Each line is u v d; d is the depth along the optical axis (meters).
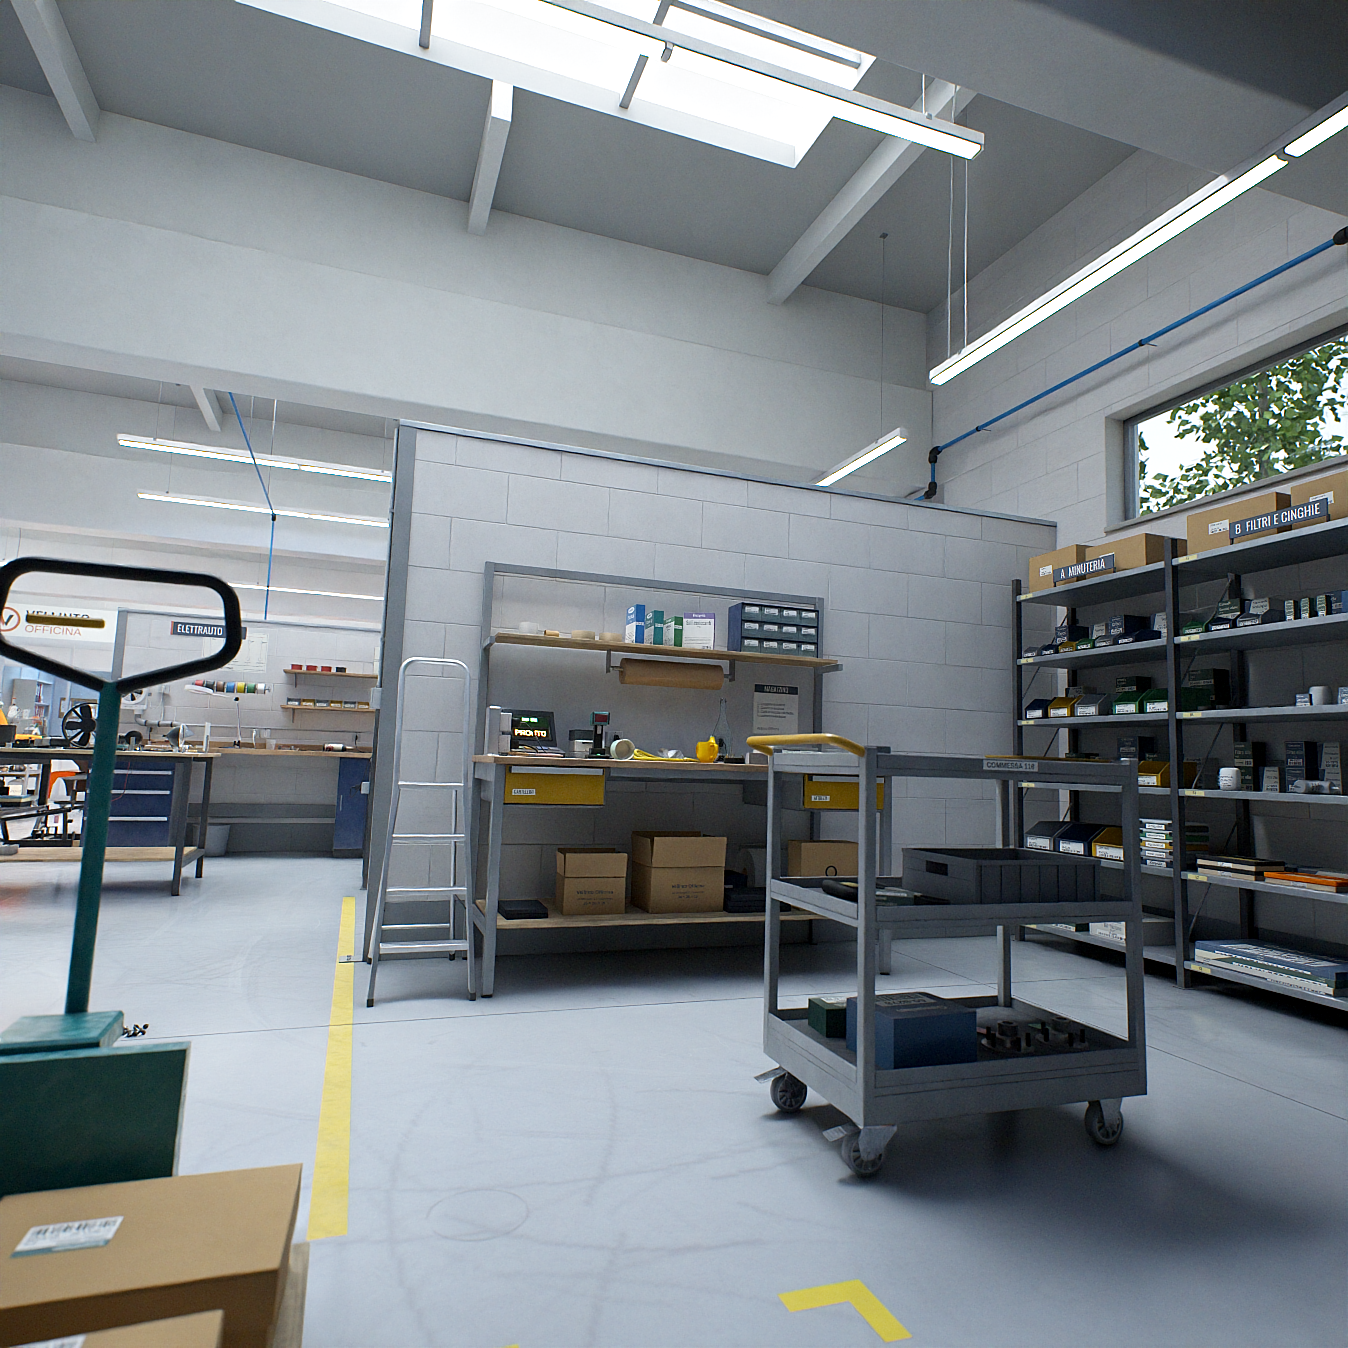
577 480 4.305
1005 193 5.338
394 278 5.391
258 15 4.256
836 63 4.580
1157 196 4.794
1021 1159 2.063
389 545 4.012
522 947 4.017
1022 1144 2.146
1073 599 4.839
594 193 5.456
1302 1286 1.599
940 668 4.936
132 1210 1.179
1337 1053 2.992
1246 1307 1.526
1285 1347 1.425
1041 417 5.498
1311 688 3.596
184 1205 1.194
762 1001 3.351
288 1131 2.080
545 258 5.736
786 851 4.240
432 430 4.083
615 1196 1.816
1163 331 4.554
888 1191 1.880
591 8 2.835
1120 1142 2.183
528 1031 2.887
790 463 6.124
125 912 4.758
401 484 4.010
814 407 6.230
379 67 4.537
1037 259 5.637
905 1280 1.558
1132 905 2.192
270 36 4.375
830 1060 2.028
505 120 4.592
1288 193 3.176
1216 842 4.202
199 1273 1.042
